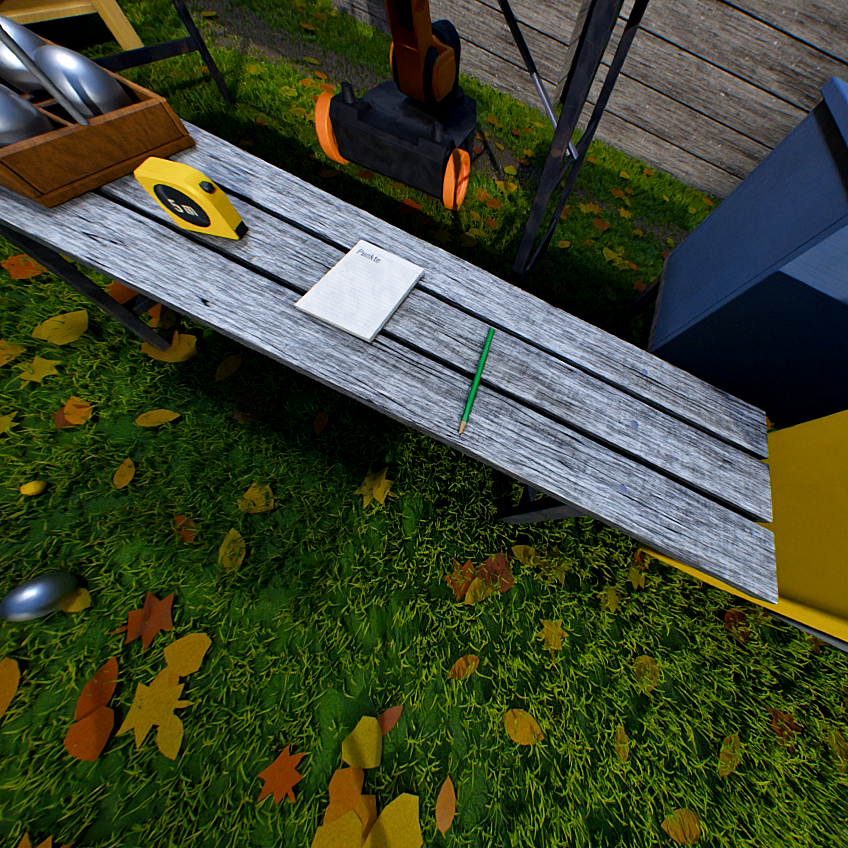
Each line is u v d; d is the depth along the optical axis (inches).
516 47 57.10
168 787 16.82
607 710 22.50
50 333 24.73
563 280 42.95
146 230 12.58
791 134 23.54
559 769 20.72
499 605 24.11
